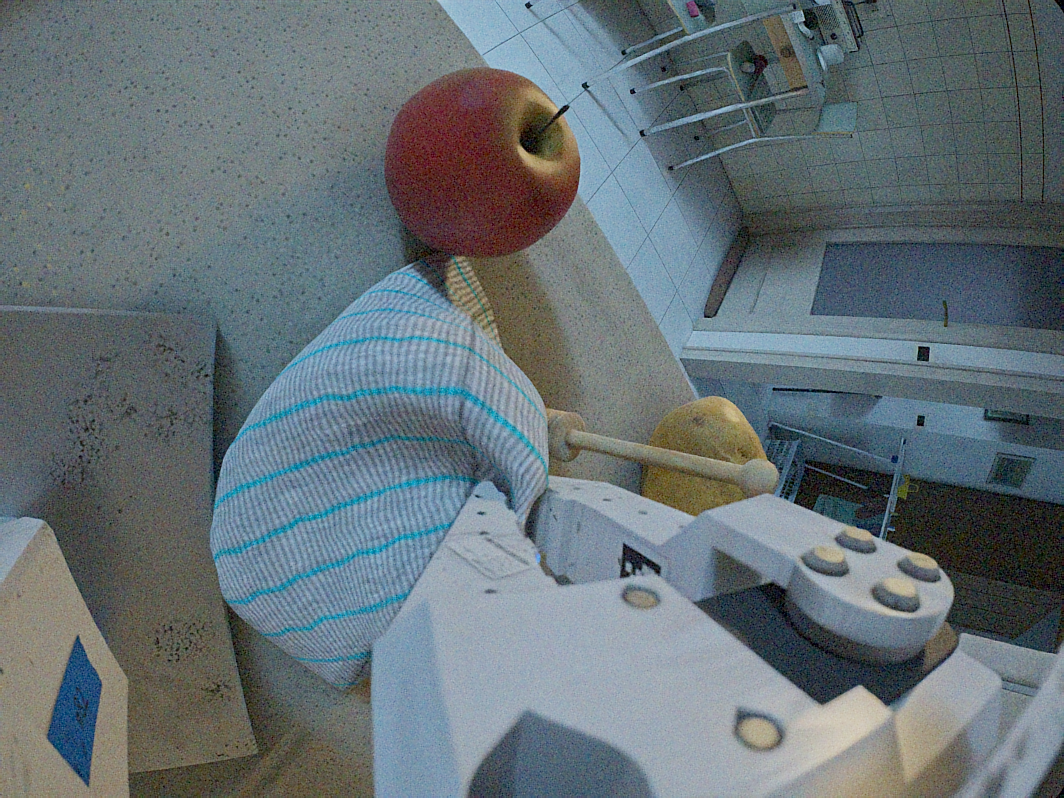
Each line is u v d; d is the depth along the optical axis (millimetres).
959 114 1096
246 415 126
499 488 109
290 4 108
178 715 103
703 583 59
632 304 240
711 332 1927
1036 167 972
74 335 83
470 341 110
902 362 1233
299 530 110
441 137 107
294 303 132
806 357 1522
